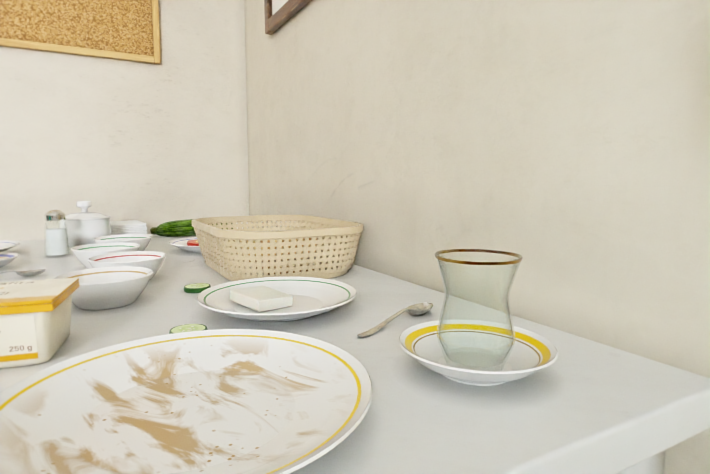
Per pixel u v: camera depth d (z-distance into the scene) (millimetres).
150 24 1223
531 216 487
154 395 291
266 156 1238
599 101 416
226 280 658
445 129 600
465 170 571
